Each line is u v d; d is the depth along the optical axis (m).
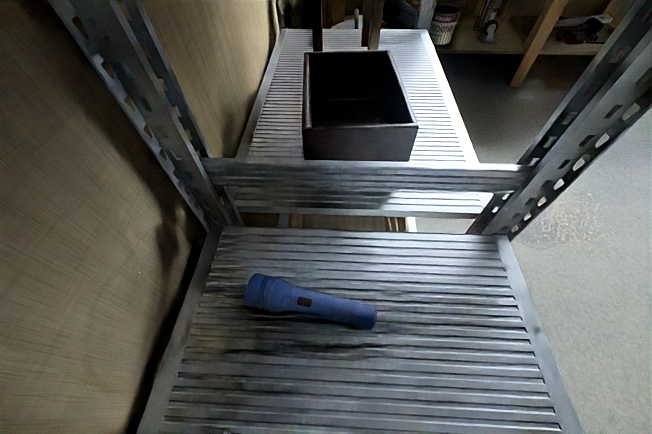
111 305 0.282
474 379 0.318
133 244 0.310
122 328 0.298
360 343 0.341
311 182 0.377
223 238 0.432
